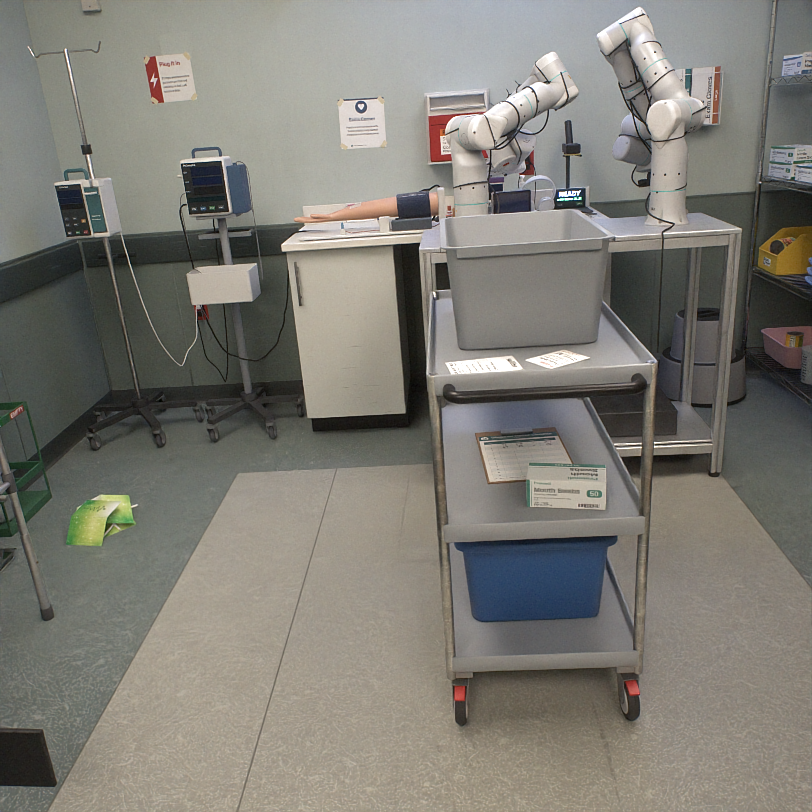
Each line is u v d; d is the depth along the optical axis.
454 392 1.462
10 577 2.592
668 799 1.584
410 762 1.724
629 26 2.733
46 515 3.009
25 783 1.567
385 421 3.603
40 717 1.945
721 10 3.362
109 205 3.302
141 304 3.947
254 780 1.708
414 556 2.534
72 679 2.075
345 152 3.637
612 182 3.643
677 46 3.420
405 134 3.598
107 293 3.932
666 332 3.901
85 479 3.305
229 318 3.958
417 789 1.653
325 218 3.265
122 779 1.738
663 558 2.418
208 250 3.814
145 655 2.149
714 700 1.835
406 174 3.664
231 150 3.653
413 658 2.055
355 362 3.406
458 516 1.711
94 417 3.917
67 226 3.277
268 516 2.869
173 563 2.602
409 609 2.262
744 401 3.601
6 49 3.298
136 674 2.075
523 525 1.620
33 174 3.462
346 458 3.315
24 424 3.282
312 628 2.210
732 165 3.596
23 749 1.528
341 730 1.830
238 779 1.714
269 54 3.493
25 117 3.421
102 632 2.264
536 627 1.874
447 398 1.469
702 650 2.003
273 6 3.421
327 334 3.363
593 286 1.659
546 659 1.745
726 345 2.722
